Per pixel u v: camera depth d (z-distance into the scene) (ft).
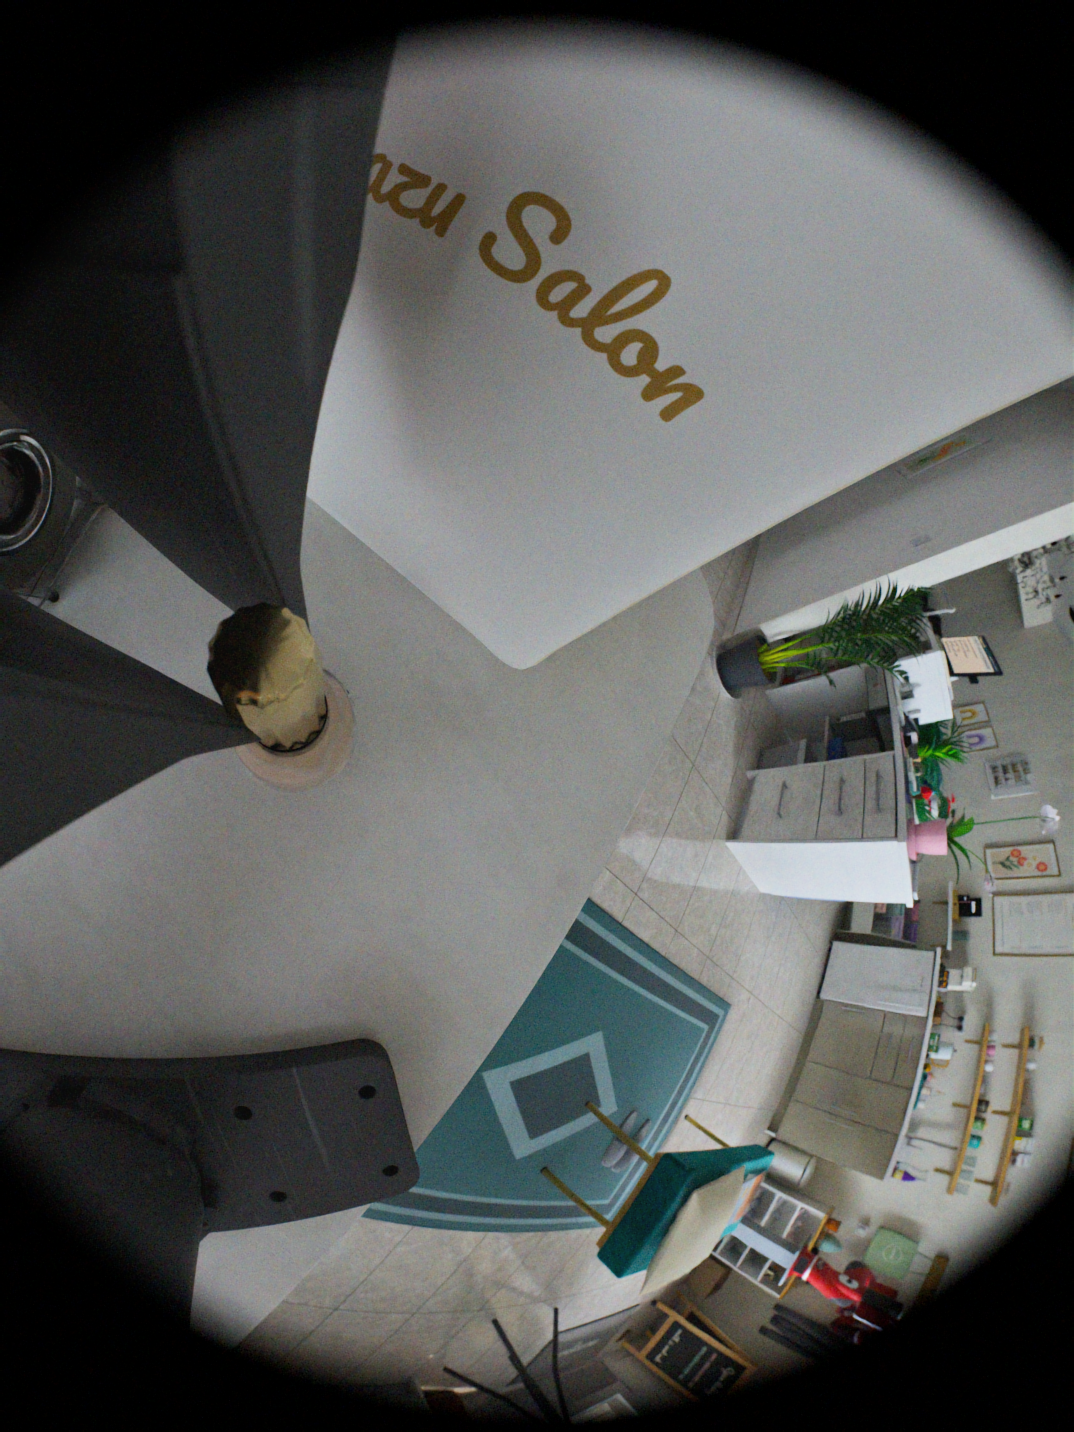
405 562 0.396
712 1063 3.942
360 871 0.336
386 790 0.370
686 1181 1.573
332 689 0.277
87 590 0.214
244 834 0.281
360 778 0.357
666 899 3.957
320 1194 0.173
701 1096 3.703
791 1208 3.167
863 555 4.222
